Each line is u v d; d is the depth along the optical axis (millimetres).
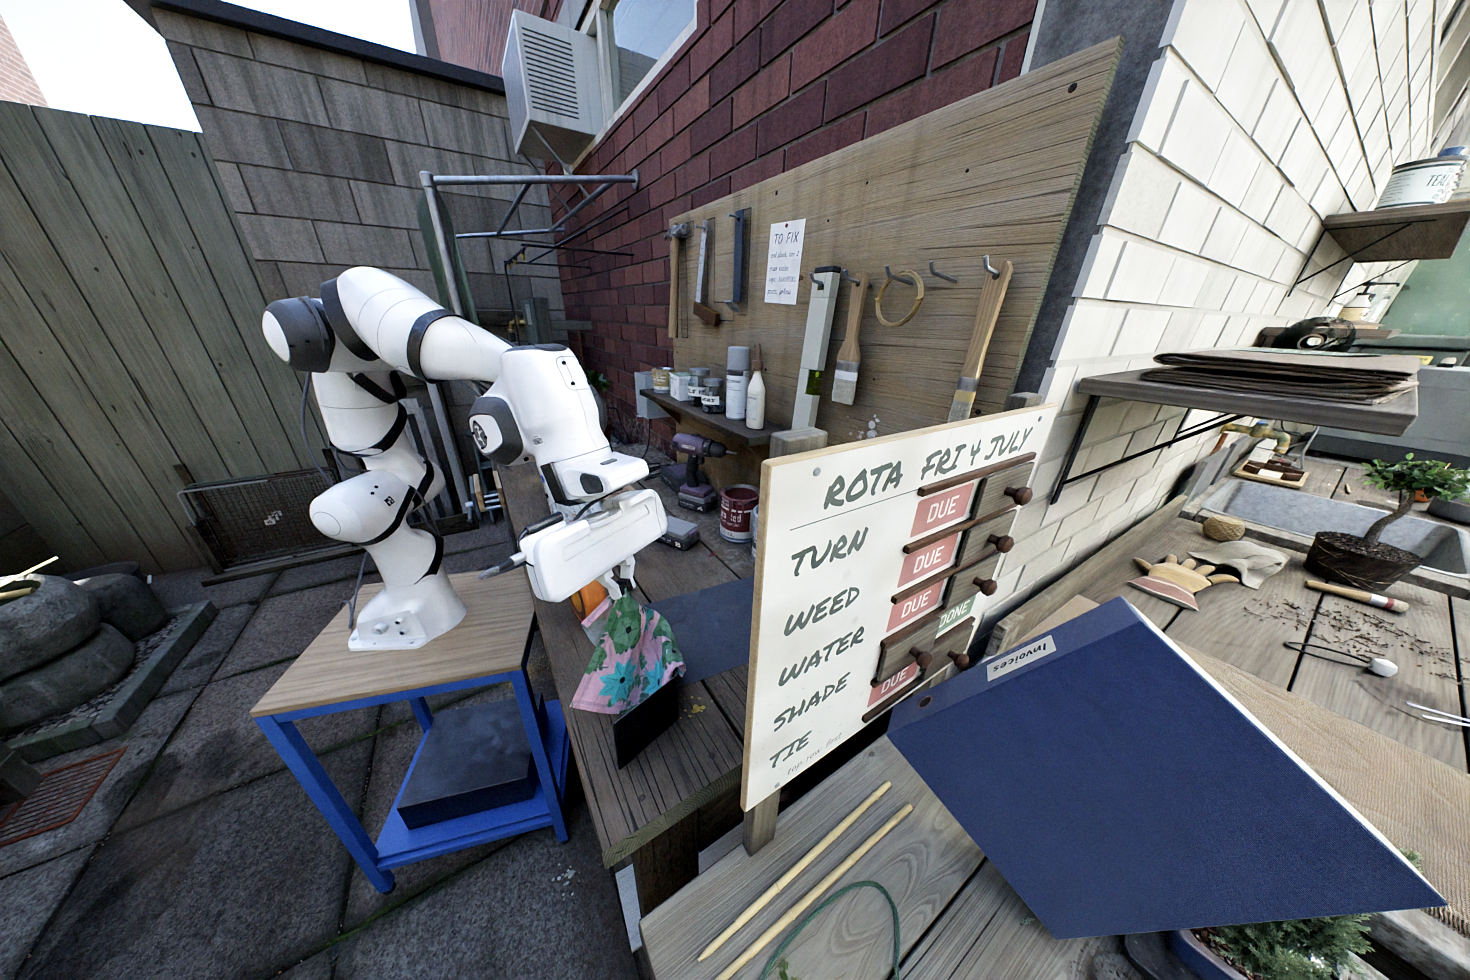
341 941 961
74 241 1726
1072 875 383
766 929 412
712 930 411
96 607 1507
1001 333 528
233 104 1807
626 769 515
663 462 1574
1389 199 950
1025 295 498
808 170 738
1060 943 408
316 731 1432
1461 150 1087
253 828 1164
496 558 2447
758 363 863
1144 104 415
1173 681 318
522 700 885
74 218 1706
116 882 1050
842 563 320
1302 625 806
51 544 1993
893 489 319
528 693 882
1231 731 306
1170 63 404
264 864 1089
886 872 457
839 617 349
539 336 2155
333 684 790
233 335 2053
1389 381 393
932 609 455
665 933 408
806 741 407
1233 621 813
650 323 1597
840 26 678
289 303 554
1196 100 457
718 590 851
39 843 1121
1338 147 849
